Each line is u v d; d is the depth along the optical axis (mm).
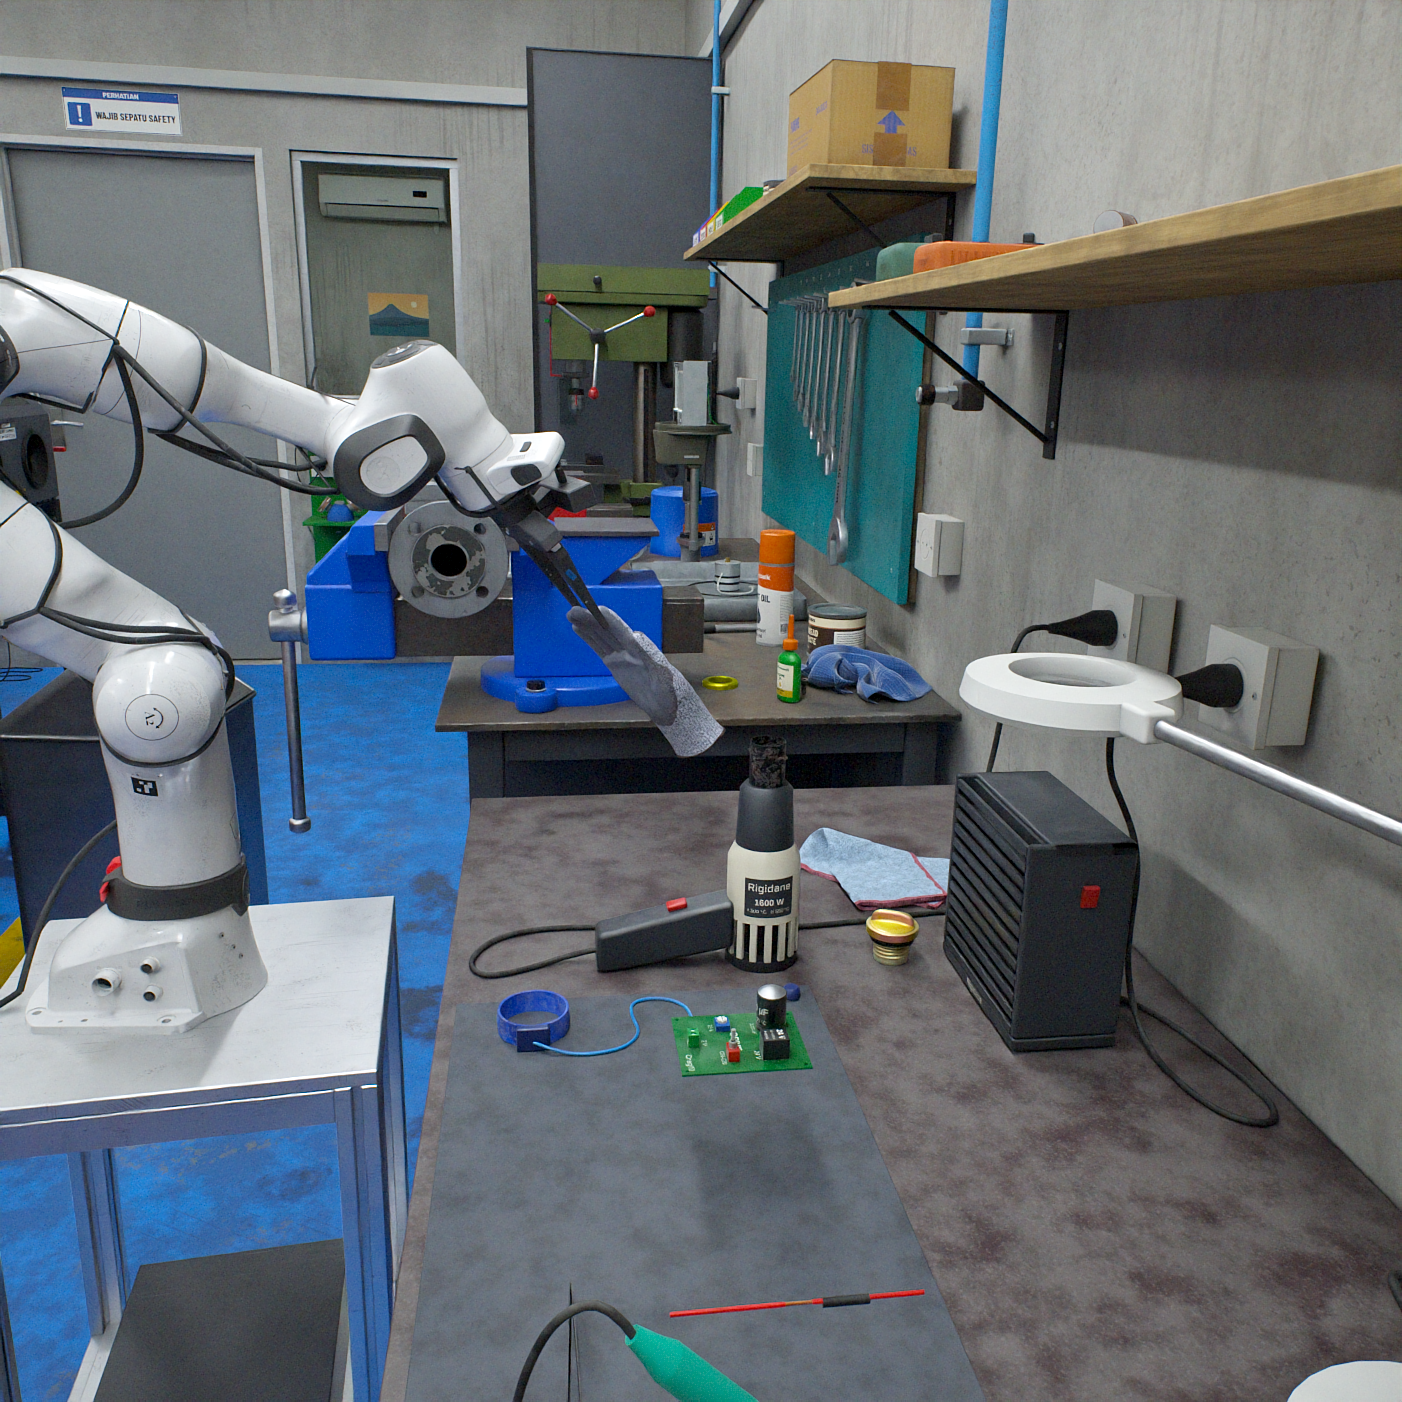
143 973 1191
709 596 2576
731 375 3876
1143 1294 788
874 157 1713
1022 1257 817
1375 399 898
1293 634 998
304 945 1376
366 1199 1182
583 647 1791
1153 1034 1092
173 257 4927
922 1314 762
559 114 3858
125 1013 1211
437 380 1232
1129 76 1260
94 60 4641
